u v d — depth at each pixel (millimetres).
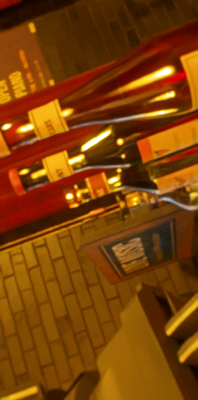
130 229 1810
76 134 3049
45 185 2929
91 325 2834
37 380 2776
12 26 3563
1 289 2979
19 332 2884
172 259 2535
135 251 2131
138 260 2307
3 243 3067
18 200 2932
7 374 2822
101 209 2808
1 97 3390
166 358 330
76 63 3387
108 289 2882
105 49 3386
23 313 2915
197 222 2924
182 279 2836
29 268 2993
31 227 3072
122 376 361
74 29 3475
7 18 3592
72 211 3063
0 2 3422
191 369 346
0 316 2930
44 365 2806
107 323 2824
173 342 349
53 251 3003
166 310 391
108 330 2812
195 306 340
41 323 2881
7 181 3004
